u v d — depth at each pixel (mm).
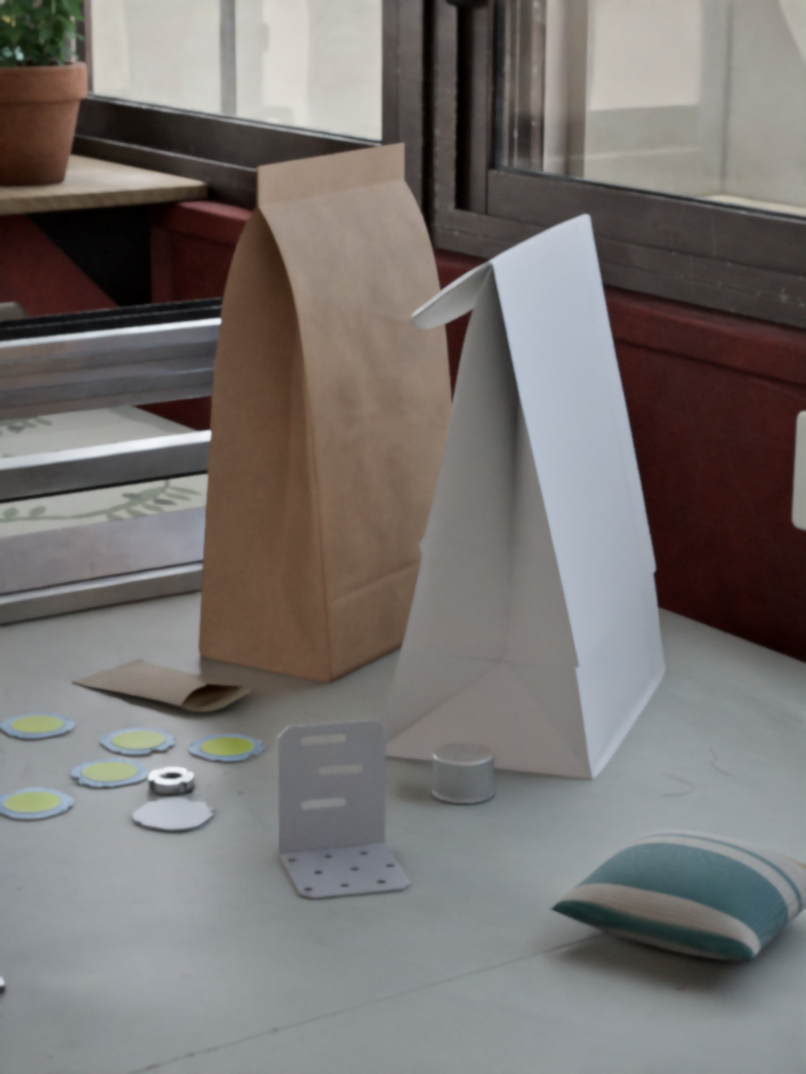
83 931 1222
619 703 1510
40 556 1760
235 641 1644
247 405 1608
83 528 1785
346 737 1308
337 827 1321
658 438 1877
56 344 1881
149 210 2497
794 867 1222
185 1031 1116
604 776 1439
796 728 1523
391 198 1670
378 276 1631
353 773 1315
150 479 1968
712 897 1177
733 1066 1086
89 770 1437
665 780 1433
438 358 1695
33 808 1378
